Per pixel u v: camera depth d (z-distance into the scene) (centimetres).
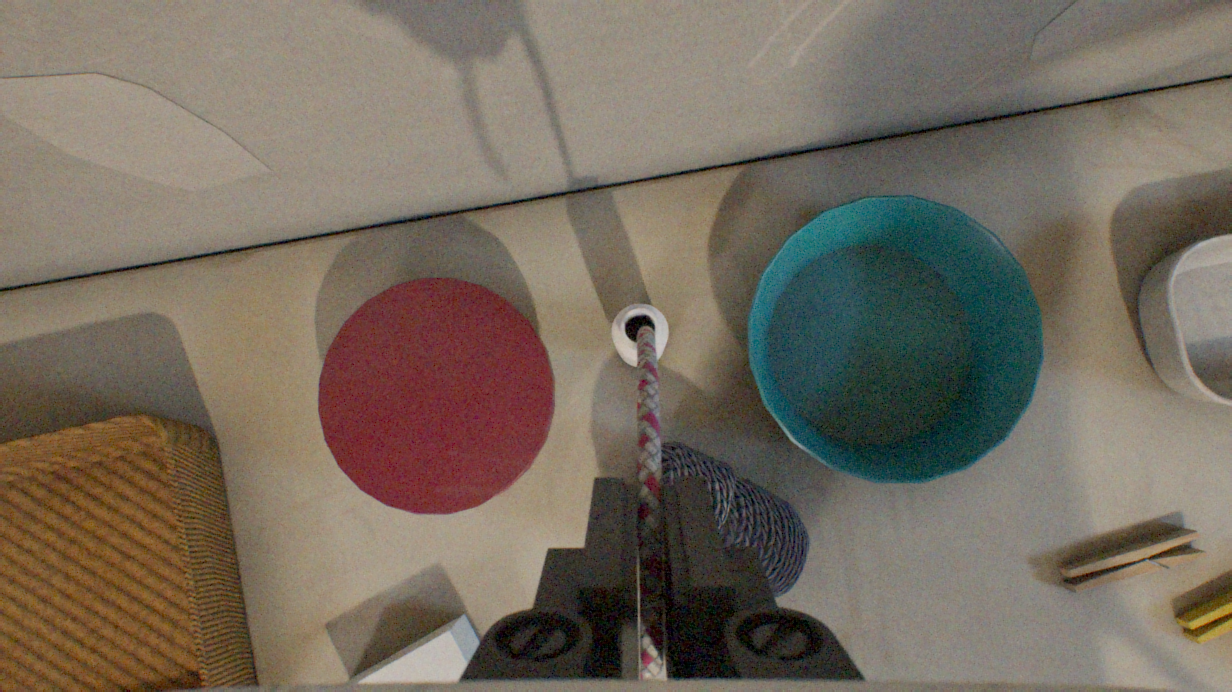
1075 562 40.6
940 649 40.7
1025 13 30.5
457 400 38.6
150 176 32.2
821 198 43.0
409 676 38.7
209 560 39.2
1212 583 40.4
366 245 43.9
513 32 25.3
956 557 41.0
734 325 42.6
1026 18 31.0
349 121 30.1
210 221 39.1
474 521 42.3
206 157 31.1
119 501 42.7
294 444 43.0
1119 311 41.8
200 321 43.9
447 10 23.4
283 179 35.0
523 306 43.2
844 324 42.0
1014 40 33.0
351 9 22.5
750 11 26.6
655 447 12.4
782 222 43.0
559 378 42.7
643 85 31.2
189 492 38.6
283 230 42.6
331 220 42.2
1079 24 32.4
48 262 41.5
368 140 32.2
